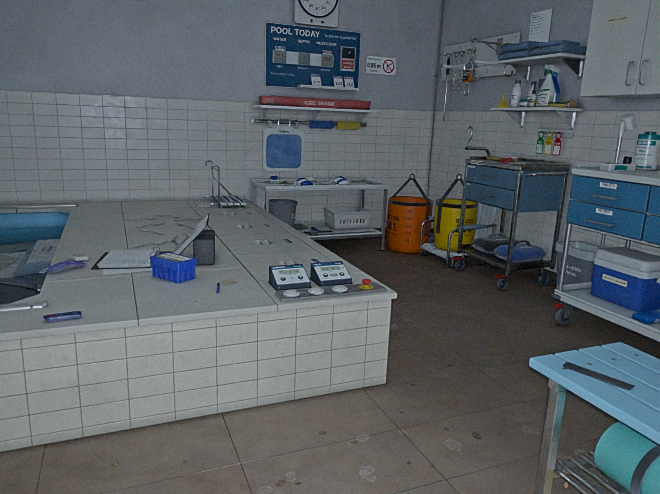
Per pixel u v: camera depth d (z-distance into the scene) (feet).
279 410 6.652
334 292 6.888
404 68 15.750
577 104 11.331
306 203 15.524
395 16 15.262
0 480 5.214
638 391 4.373
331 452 5.851
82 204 12.850
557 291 9.815
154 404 6.183
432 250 14.138
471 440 6.173
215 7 13.348
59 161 12.785
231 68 13.840
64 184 12.942
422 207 14.546
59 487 5.149
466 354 8.484
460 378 7.673
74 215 11.468
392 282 12.151
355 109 14.357
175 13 13.027
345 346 7.026
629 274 8.980
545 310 10.671
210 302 6.450
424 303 10.814
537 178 11.367
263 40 13.989
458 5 15.068
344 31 14.747
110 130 13.059
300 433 6.183
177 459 5.634
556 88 11.640
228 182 14.491
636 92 9.198
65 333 5.568
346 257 14.217
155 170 13.685
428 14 15.646
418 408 6.823
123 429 6.107
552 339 9.218
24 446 5.722
